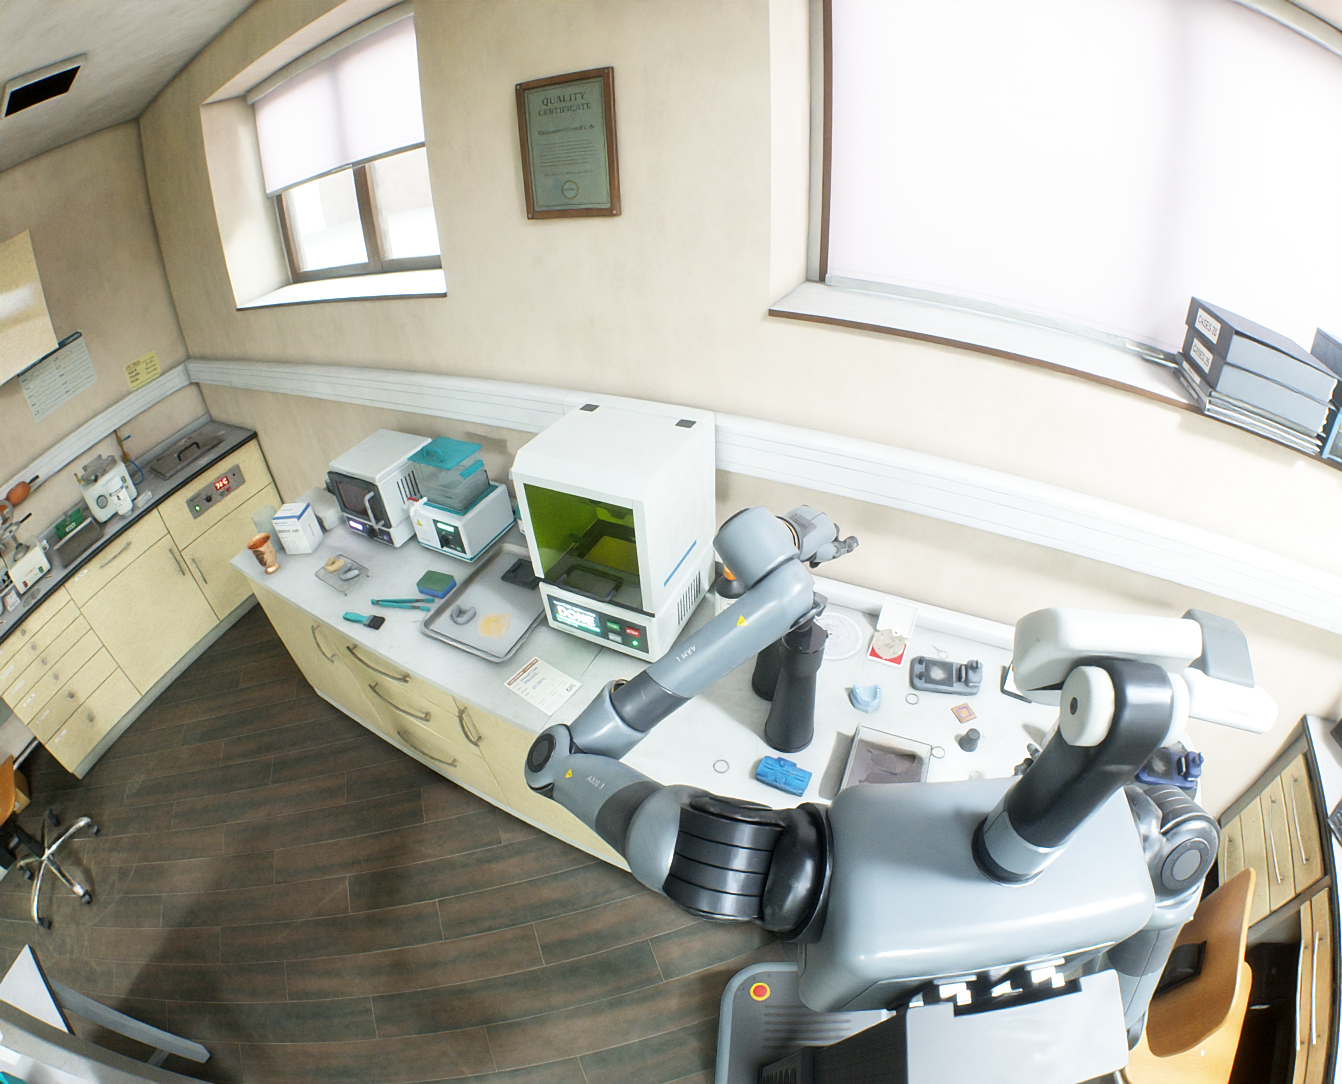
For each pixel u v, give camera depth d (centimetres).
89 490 173.9
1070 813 29.2
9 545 156.5
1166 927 36.4
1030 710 115.6
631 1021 130.6
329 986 128.3
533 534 122.8
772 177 98.1
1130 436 94.3
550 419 148.5
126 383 207.5
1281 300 76.4
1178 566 96.9
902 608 133.0
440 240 135.8
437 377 162.4
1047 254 101.2
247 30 108.6
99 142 138.1
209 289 196.8
